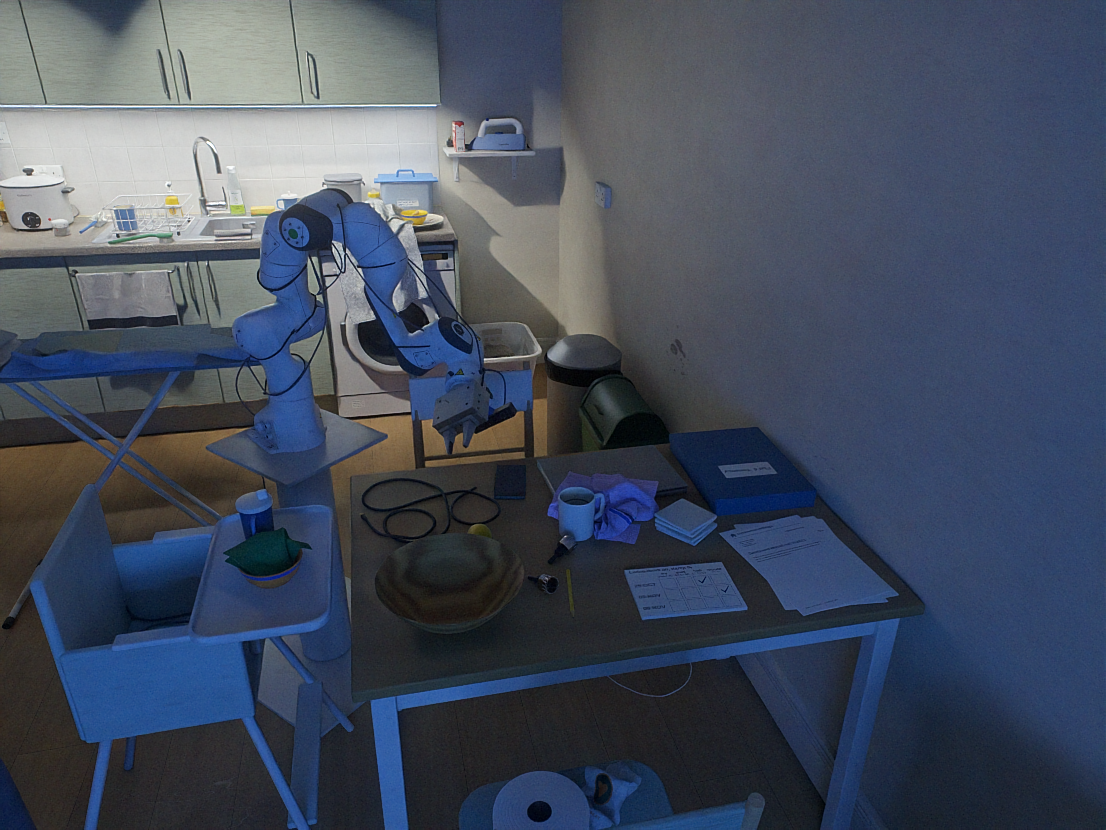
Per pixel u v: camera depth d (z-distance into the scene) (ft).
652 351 10.037
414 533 5.883
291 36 11.216
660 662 5.099
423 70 11.760
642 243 10.043
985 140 4.433
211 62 11.142
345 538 10.045
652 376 10.121
